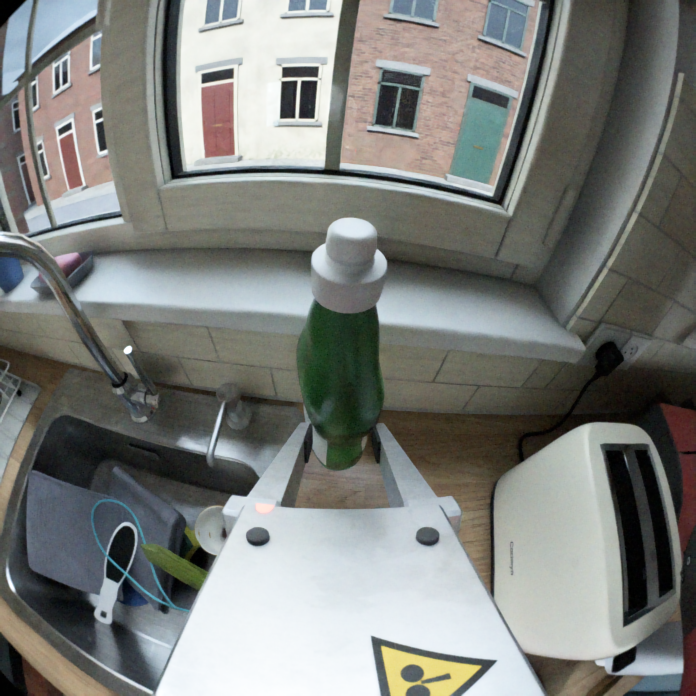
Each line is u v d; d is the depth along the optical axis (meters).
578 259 0.274
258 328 0.272
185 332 0.319
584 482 0.185
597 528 0.150
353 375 0.131
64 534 0.217
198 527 0.357
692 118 0.072
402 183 0.286
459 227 0.290
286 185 0.258
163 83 0.170
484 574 0.268
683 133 0.091
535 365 0.353
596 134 0.191
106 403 0.351
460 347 0.286
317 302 0.118
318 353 0.129
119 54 0.103
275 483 0.106
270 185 0.257
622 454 0.197
